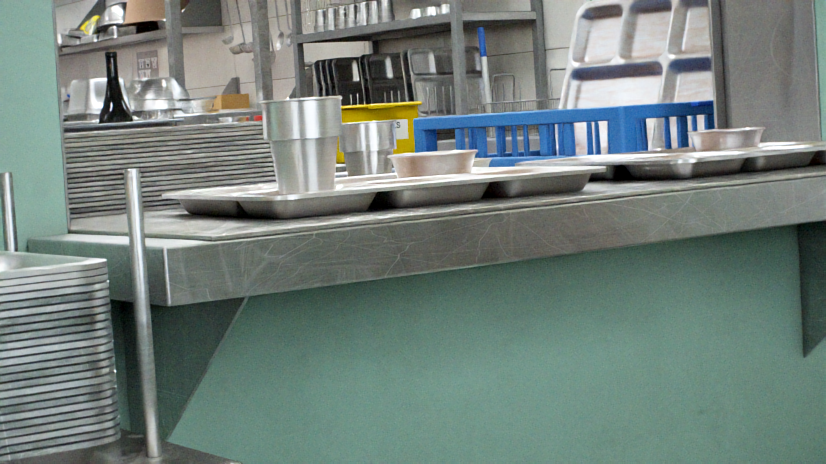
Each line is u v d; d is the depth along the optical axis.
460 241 1.383
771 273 1.993
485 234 1.398
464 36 6.825
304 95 7.098
